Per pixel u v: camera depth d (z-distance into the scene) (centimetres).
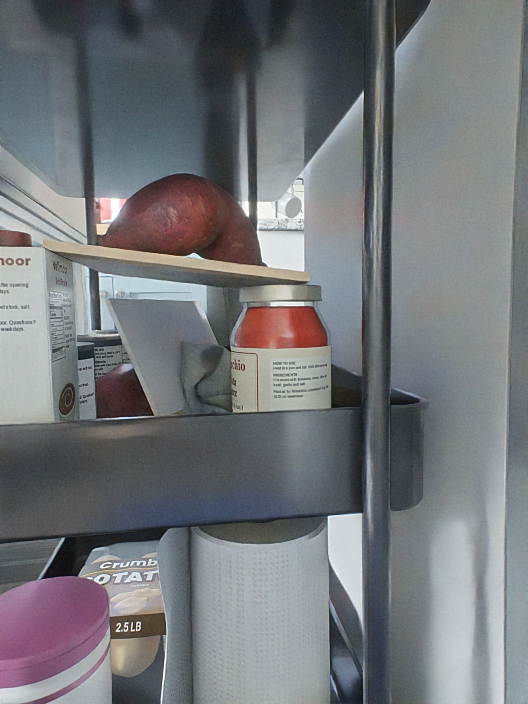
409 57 45.2
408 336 46.4
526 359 30.1
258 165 68.4
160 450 31.5
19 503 30.4
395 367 49.6
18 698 35.3
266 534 39.2
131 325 54.7
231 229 42.6
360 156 58.3
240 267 37.0
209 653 39.7
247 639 38.0
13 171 75.3
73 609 40.6
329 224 71.9
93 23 34.9
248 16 34.2
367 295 31.0
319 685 40.7
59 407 35.8
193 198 37.0
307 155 64.3
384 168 30.0
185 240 37.8
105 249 36.2
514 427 31.4
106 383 55.8
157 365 55.9
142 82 43.6
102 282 180.4
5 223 75.5
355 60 40.3
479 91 34.5
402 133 46.8
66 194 84.1
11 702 35.3
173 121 52.4
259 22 34.9
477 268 35.0
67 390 38.3
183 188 37.0
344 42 37.6
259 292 38.2
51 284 34.7
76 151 61.9
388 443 31.6
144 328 56.8
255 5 33.0
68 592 43.0
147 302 59.9
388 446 31.6
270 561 37.4
